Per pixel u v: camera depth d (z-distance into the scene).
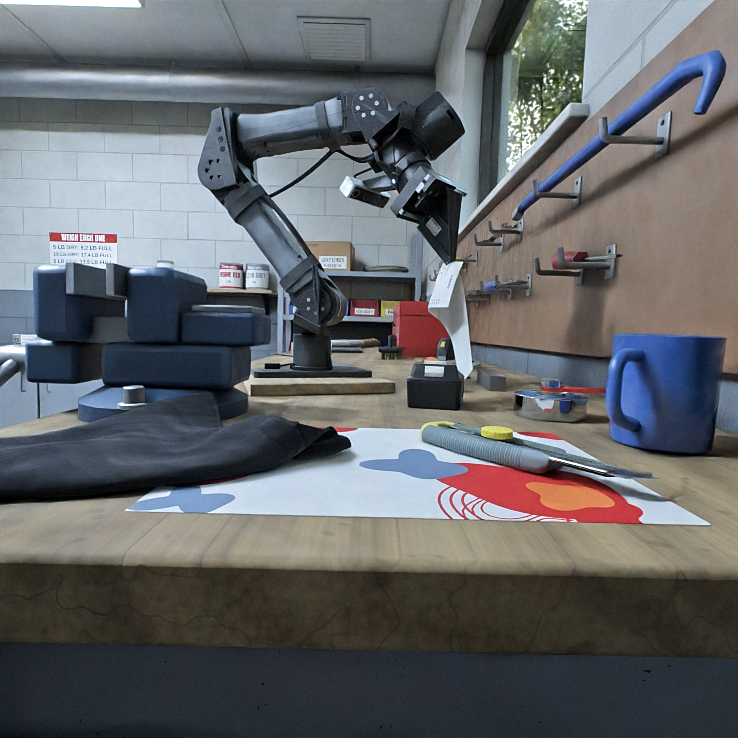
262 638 0.191
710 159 0.500
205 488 0.268
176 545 0.199
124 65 2.951
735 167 0.465
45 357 0.472
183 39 2.780
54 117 3.370
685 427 0.368
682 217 0.543
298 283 0.715
